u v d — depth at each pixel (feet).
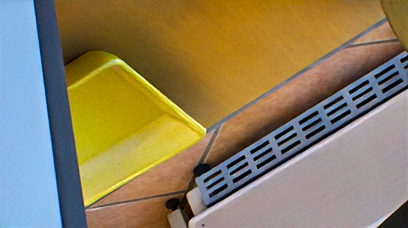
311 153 6.163
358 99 6.238
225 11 1.356
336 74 6.434
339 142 6.102
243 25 1.400
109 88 1.378
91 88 1.362
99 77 1.347
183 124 1.488
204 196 6.527
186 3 1.309
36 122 0.176
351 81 6.587
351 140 6.072
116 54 1.346
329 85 6.521
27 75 0.184
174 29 1.347
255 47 1.459
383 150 5.966
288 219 6.113
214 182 7.084
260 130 6.688
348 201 5.976
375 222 5.874
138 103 1.437
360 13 1.487
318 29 1.481
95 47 1.316
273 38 1.457
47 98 0.183
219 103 1.555
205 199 6.518
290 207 6.128
